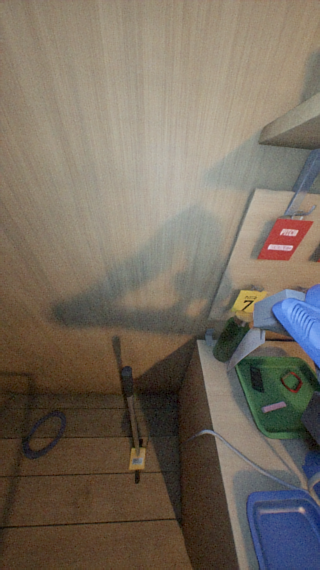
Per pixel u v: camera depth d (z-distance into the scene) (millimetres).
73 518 657
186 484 613
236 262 347
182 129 217
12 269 365
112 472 771
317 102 136
